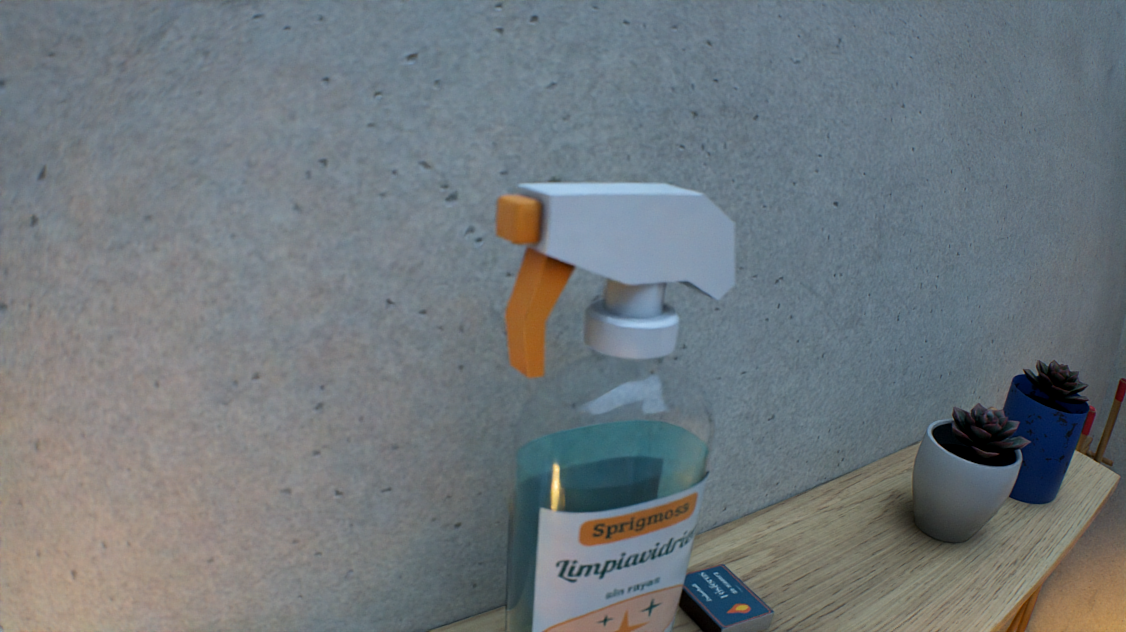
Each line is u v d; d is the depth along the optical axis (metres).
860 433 0.578
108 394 0.238
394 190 0.274
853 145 0.415
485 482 0.372
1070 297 0.822
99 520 0.254
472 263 0.310
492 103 0.278
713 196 0.370
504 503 0.386
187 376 0.257
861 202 0.445
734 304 0.417
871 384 0.553
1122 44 0.700
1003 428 0.480
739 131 0.359
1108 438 1.148
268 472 0.298
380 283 0.290
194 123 0.211
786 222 0.411
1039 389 0.588
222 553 0.300
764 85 0.353
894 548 0.492
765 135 0.370
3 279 0.185
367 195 0.268
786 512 0.530
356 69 0.238
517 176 0.302
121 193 0.206
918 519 0.512
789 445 0.520
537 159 0.303
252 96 0.219
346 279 0.280
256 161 0.235
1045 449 0.530
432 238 0.294
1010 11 0.470
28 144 0.167
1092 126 0.706
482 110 0.277
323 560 0.335
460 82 0.265
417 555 0.368
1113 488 0.596
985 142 0.516
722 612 0.404
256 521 0.304
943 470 0.471
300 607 0.339
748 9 0.321
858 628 0.413
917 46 0.410
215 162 0.225
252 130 0.227
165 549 0.281
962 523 0.480
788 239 0.419
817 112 0.384
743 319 0.428
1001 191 0.566
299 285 0.270
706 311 0.406
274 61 0.216
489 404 0.351
